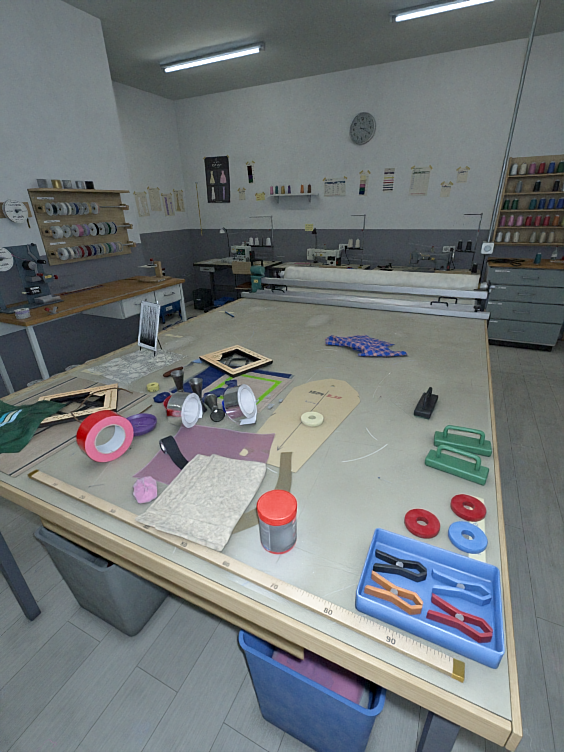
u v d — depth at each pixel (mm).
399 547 693
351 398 1245
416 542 671
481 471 864
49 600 1555
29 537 1858
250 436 1056
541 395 3071
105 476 913
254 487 842
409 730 1144
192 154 5331
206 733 1149
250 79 4359
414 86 3926
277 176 4932
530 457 2338
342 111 4305
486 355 1566
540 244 3925
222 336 1877
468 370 1431
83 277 3134
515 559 1679
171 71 4038
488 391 1270
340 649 547
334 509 796
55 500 841
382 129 4206
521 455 2359
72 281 3051
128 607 1327
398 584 633
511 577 1599
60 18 2637
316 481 878
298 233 5122
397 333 1854
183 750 1115
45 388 1371
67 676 1299
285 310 2311
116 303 2874
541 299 3740
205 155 5251
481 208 4103
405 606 585
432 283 2468
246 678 1281
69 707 1218
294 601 608
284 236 5228
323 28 3141
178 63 3759
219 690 1251
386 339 1777
